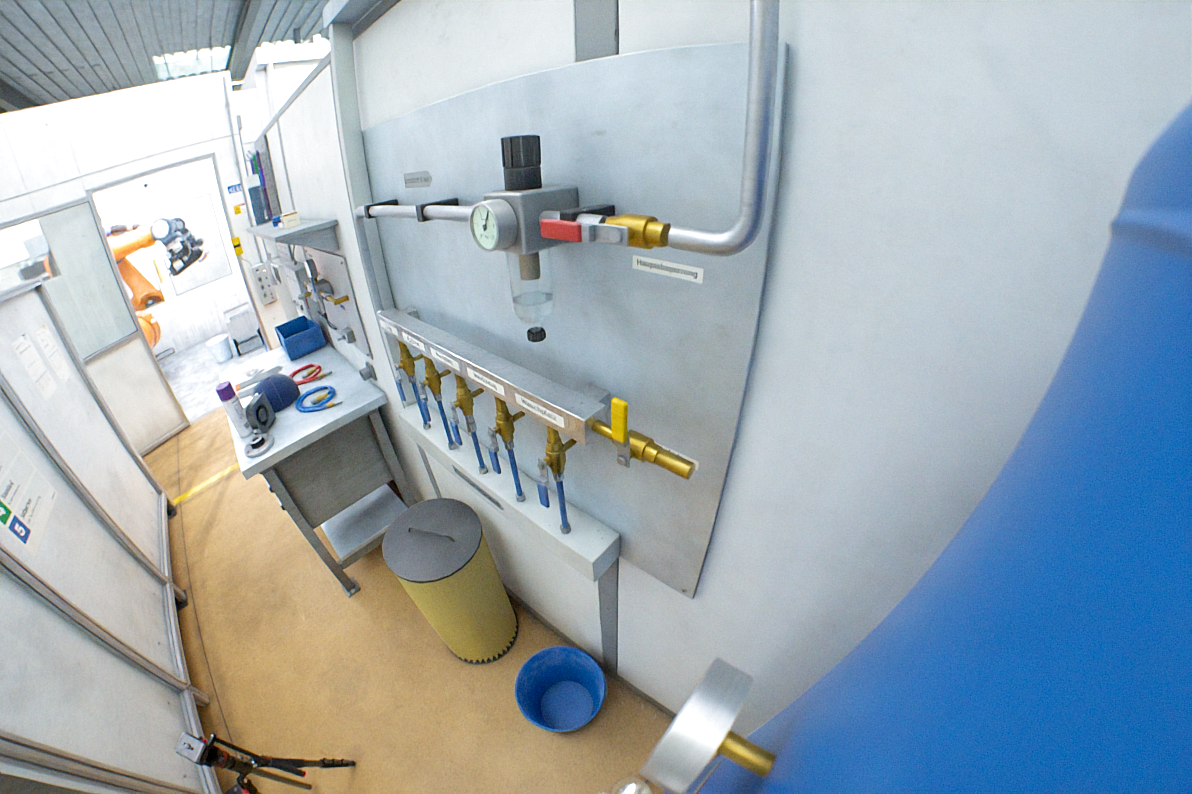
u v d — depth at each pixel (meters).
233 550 1.602
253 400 1.144
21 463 0.577
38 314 0.869
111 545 0.925
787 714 0.230
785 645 0.601
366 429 1.470
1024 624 0.050
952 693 0.062
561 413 0.534
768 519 0.509
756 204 0.278
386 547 1.053
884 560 0.414
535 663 1.169
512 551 1.249
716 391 0.460
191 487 1.935
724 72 0.294
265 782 0.763
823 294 0.348
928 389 0.315
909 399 0.331
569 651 1.192
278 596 1.438
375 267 0.882
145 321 2.806
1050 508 0.060
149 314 2.838
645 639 0.936
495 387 0.619
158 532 1.416
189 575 1.404
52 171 1.131
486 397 0.832
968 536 0.111
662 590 0.764
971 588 0.083
